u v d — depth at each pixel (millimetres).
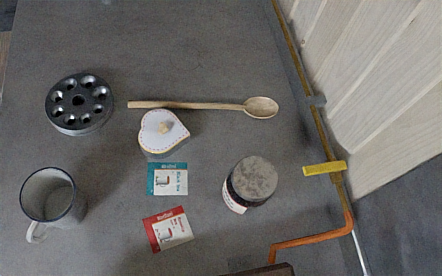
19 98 618
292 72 682
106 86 623
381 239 459
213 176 596
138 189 569
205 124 640
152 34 723
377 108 448
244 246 548
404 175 401
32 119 602
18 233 511
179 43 720
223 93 676
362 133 491
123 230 536
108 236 529
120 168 582
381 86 434
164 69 685
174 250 532
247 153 623
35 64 656
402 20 375
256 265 536
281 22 662
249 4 801
